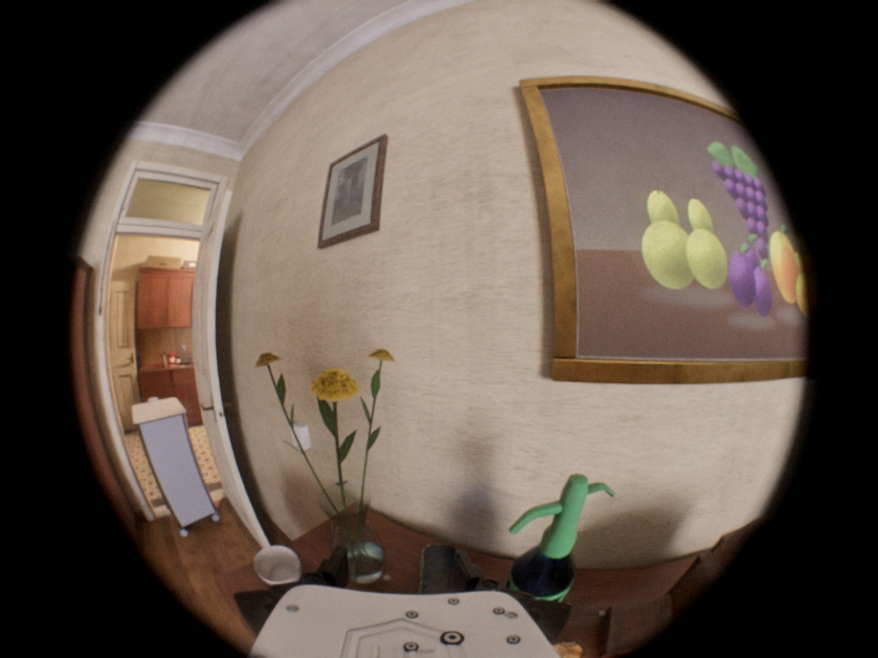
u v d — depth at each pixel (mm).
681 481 227
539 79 282
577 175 301
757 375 140
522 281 367
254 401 896
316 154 635
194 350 1093
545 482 354
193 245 2317
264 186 855
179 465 774
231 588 153
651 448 267
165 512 630
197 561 464
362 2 290
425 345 453
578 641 110
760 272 133
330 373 201
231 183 1236
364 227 494
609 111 245
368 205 494
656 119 197
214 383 777
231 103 665
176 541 478
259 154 986
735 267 172
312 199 626
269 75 601
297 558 283
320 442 638
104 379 407
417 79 439
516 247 368
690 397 236
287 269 688
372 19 421
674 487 233
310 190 635
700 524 175
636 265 274
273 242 751
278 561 276
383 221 491
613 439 302
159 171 594
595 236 301
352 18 389
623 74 200
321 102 665
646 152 230
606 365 292
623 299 288
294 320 666
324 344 594
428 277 445
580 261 316
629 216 270
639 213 260
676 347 247
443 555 356
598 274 304
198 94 396
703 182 180
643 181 246
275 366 748
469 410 417
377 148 483
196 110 515
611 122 249
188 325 2233
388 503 525
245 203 998
